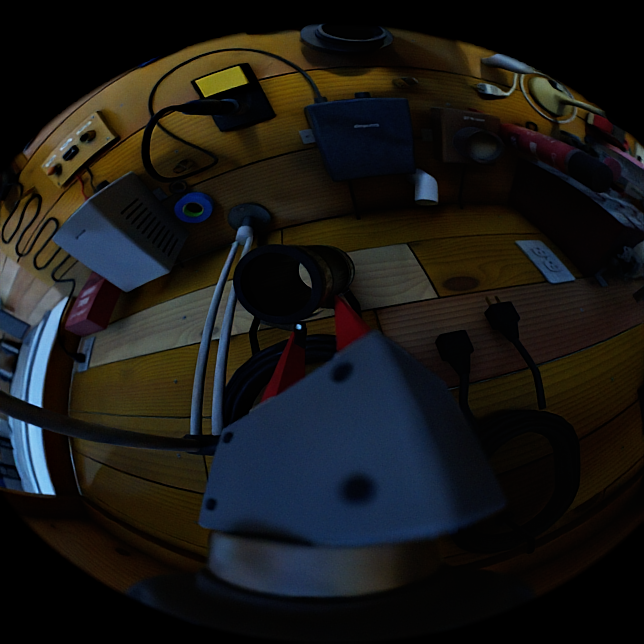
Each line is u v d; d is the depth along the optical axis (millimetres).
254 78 85
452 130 181
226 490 54
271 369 217
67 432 51
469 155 206
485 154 205
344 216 404
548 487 135
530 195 273
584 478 118
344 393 54
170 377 306
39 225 164
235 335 320
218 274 392
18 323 697
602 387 170
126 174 182
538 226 305
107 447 265
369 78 105
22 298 555
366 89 130
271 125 193
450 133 188
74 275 359
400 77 96
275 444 57
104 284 341
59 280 345
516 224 324
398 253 331
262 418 74
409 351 258
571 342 211
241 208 341
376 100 123
